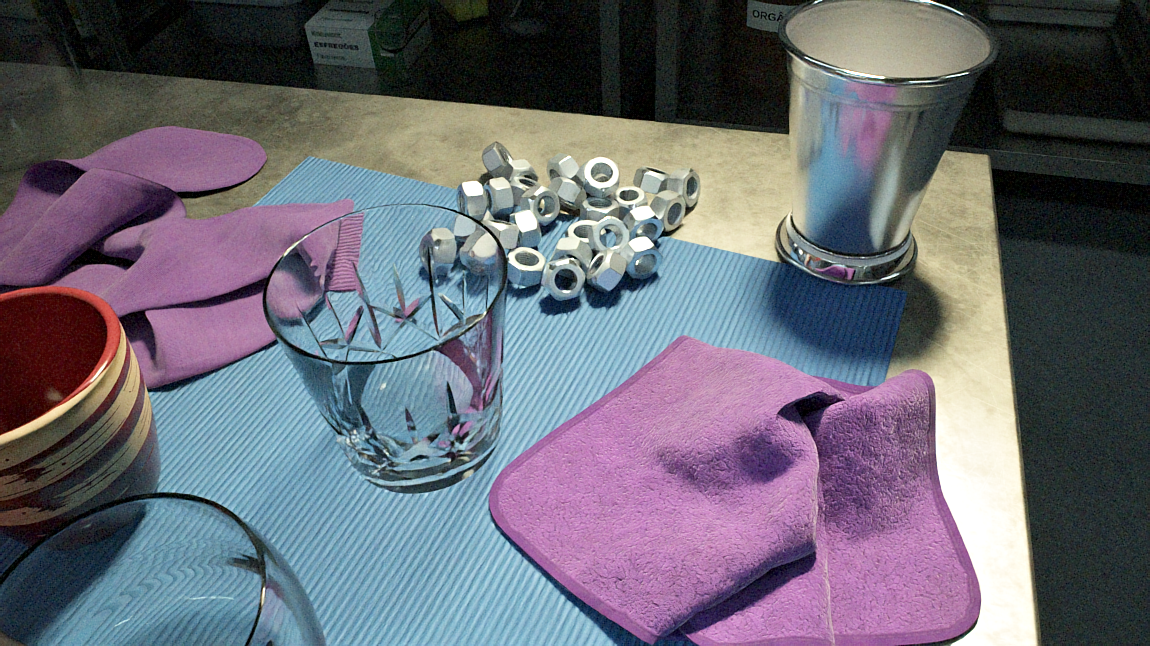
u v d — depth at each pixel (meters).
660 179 0.478
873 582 0.316
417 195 0.499
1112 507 1.354
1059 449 1.437
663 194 0.462
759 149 0.521
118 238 0.468
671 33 1.675
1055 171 1.660
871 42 0.425
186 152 0.539
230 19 2.152
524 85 1.999
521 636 0.309
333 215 0.460
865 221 0.408
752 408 0.327
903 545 0.327
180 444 0.378
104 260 0.476
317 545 0.339
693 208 0.483
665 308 0.424
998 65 1.887
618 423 0.370
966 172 0.495
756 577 0.300
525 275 0.430
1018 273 1.744
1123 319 1.640
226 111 0.583
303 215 0.453
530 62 2.075
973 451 0.359
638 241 0.432
